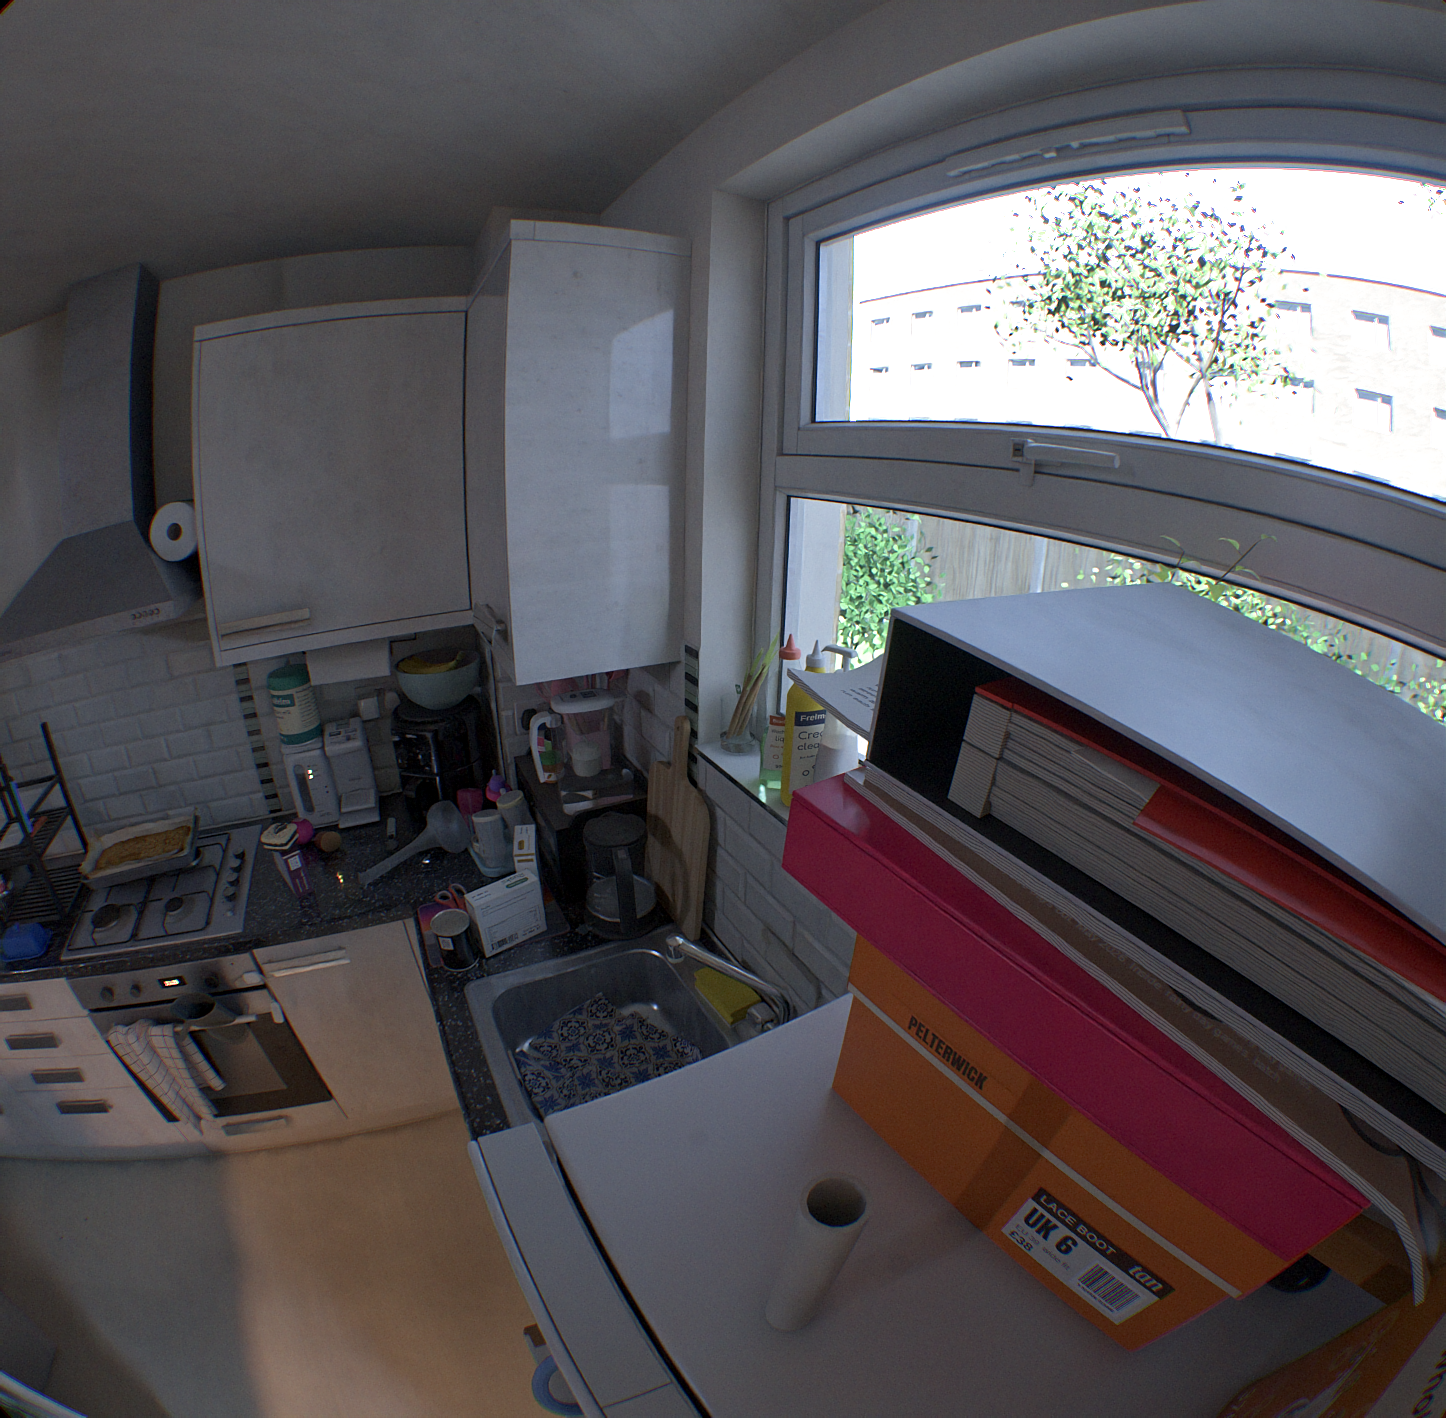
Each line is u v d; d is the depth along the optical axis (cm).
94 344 75.3
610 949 122.2
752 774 108.9
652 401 99.0
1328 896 9.7
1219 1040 12.1
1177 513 47.8
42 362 74.9
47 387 79.2
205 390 91.2
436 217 109.5
